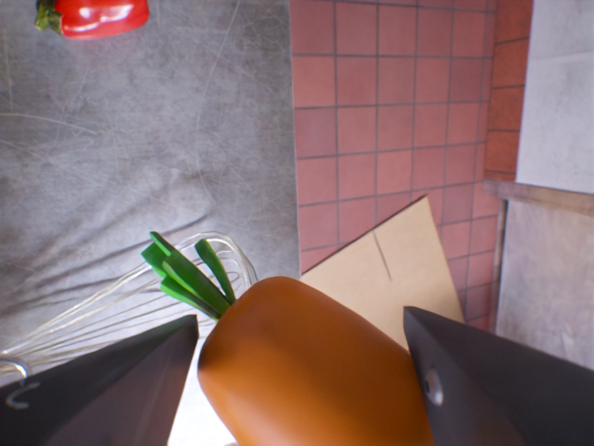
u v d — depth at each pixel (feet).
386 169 4.760
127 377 0.204
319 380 0.256
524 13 4.561
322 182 4.458
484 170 5.375
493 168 5.239
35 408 0.166
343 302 4.914
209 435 1.107
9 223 0.810
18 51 0.755
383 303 5.177
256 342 0.269
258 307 0.282
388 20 4.341
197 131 0.916
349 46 4.228
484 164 5.370
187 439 1.082
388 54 4.433
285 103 0.984
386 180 4.795
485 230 5.657
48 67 0.778
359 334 0.286
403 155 4.813
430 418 0.249
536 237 5.219
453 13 4.655
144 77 0.848
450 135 5.031
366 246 4.852
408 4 4.396
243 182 0.985
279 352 0.264
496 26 4.911
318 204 4.503
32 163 0.803
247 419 0.264
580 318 4.834
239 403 0.265
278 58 0.952
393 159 4.768
